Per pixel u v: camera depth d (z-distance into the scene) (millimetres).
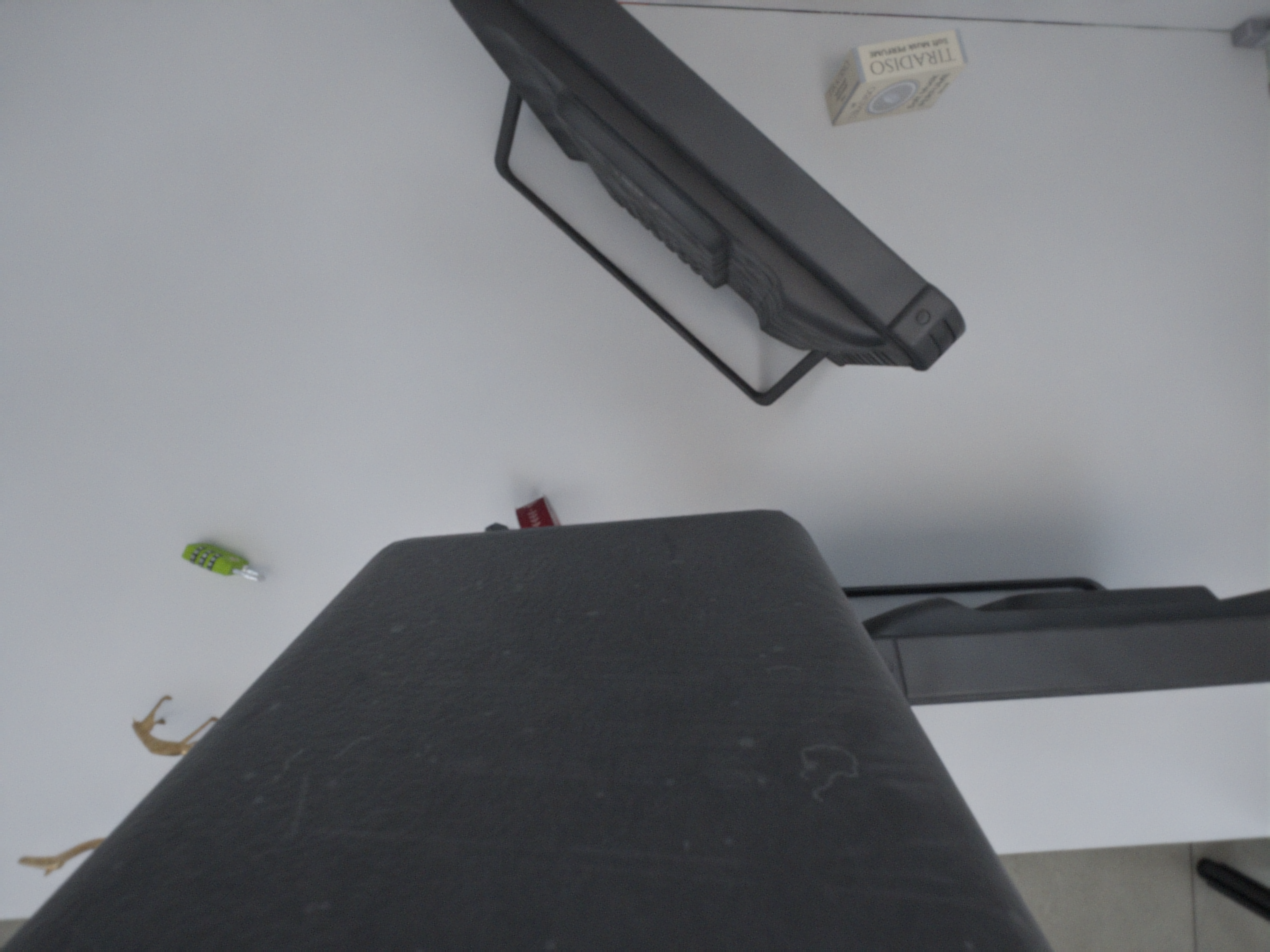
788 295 343
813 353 509
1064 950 1367
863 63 552
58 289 546
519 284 578
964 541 597
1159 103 643
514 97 511
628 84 316
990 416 607
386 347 565
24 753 521
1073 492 608
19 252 545
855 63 552
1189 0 614
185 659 535
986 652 310
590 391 577
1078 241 626
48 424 538
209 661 536
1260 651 319
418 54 585
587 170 590
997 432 606
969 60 629
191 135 563
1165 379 624
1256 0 616
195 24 570
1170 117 643
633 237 590
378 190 574
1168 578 611
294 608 545
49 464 536
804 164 608
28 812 518
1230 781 602
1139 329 625
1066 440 611
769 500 584
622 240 589
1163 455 618
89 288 548
